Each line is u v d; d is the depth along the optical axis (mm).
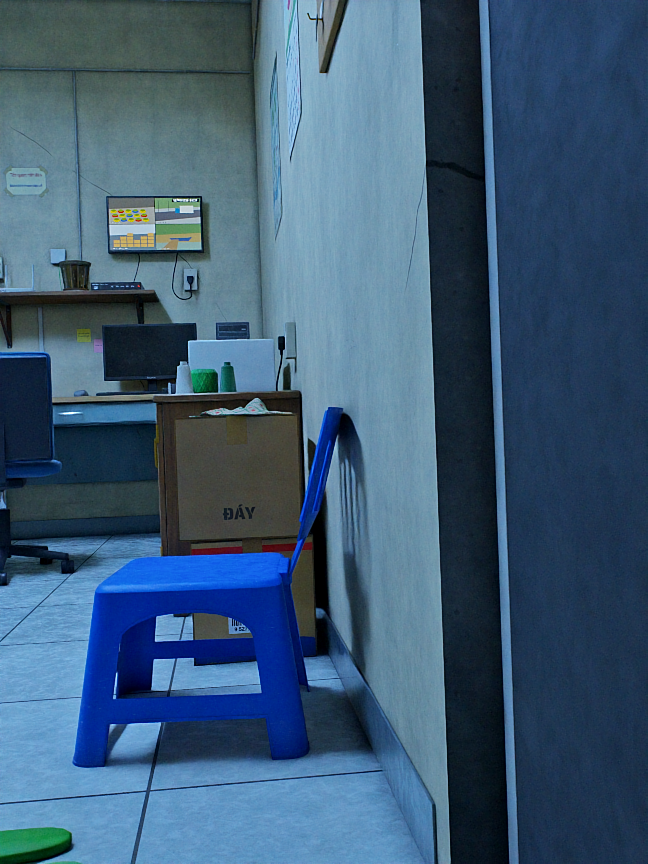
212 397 2487
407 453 1086
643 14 572
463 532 943
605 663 666
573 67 685
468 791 943
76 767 1395
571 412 714
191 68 4642
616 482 636
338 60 1552
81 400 3918
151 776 1347
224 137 4664
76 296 4328
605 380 648
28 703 1738
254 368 2869
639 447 599
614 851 663
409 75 999
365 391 1390
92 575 3286
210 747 1461
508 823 918
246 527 1978
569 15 689
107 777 1350
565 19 697
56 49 4554
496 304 894
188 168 4640
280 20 2790
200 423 1971
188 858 1085
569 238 705
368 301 1331
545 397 770
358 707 1565
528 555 829
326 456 1516
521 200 813
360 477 1474
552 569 769
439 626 952
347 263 1533
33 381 3152
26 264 4534
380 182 1199
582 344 687
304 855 1082
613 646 651
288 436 1985
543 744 807
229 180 4667
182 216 4560
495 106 878
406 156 1031
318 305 2009
